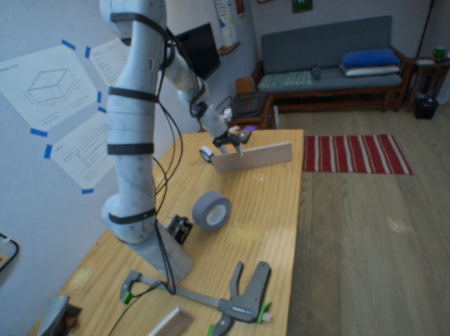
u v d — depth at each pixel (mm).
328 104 2537
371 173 1730
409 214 1368
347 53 2350
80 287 616
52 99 603
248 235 641
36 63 554
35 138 565
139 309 530
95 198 760
